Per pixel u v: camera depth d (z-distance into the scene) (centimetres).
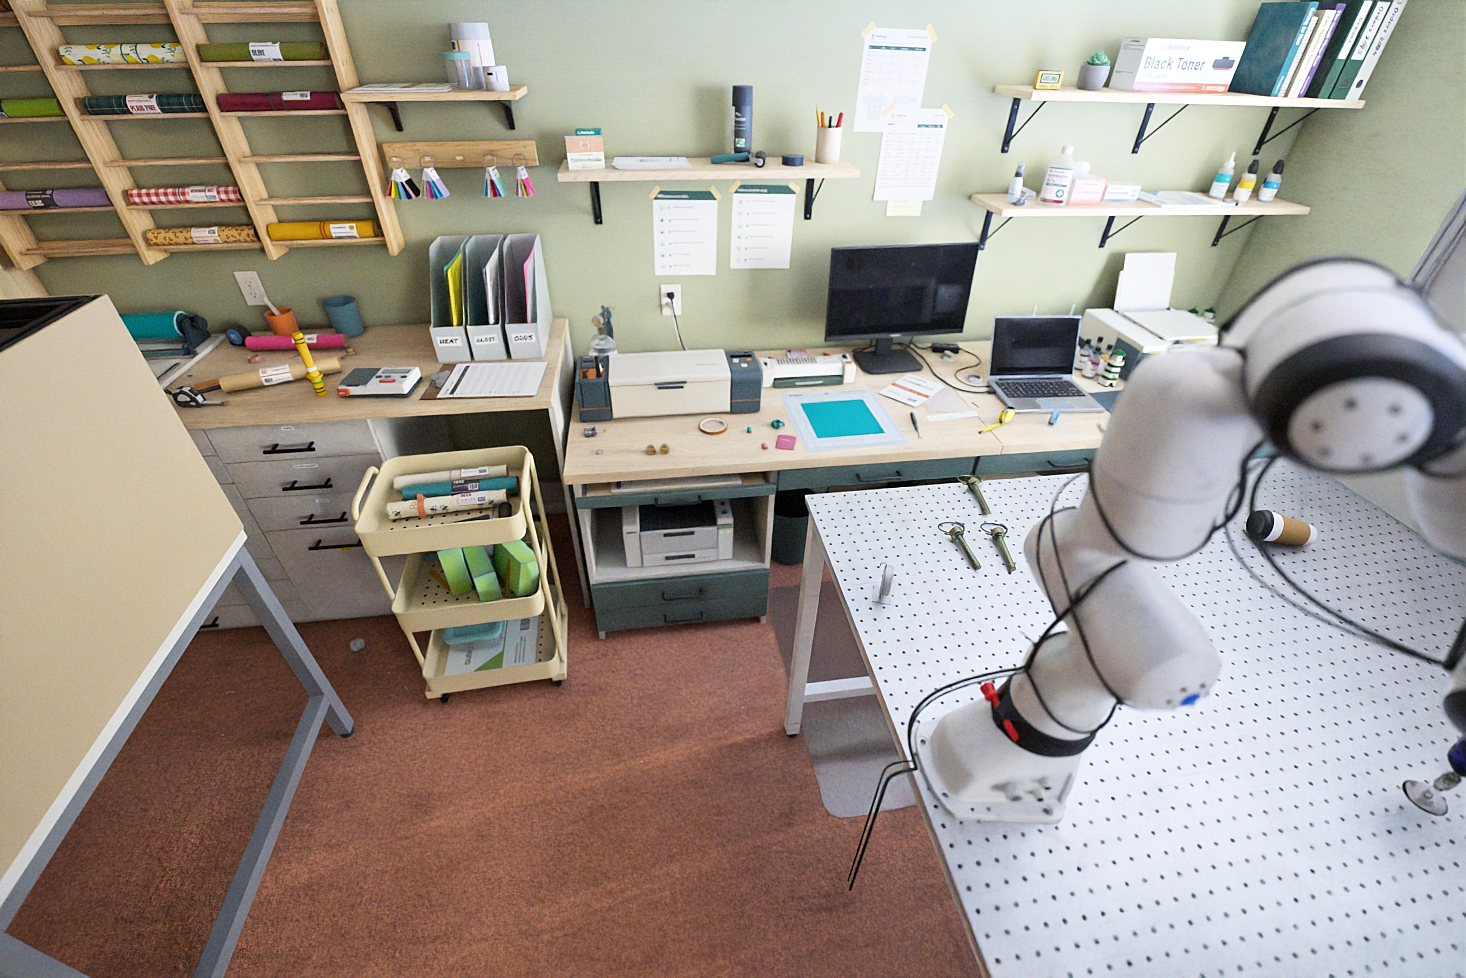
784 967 142.9
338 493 186.3
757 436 190.8
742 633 222.3
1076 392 213.5
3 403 89.5
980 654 103.9
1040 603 113.3
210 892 152.7
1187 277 249.2
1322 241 214.9
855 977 141.4
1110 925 72.1
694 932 148.3
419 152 185.7
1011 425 198.3
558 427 184.7
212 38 164.0
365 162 177.6
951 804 82.7
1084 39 193.2
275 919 148.4
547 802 172.9
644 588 204.4
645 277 219.7
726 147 198.3
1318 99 191.0
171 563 120.0
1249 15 194.9
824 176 185.6
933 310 221.4
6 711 86.0
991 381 219.4
